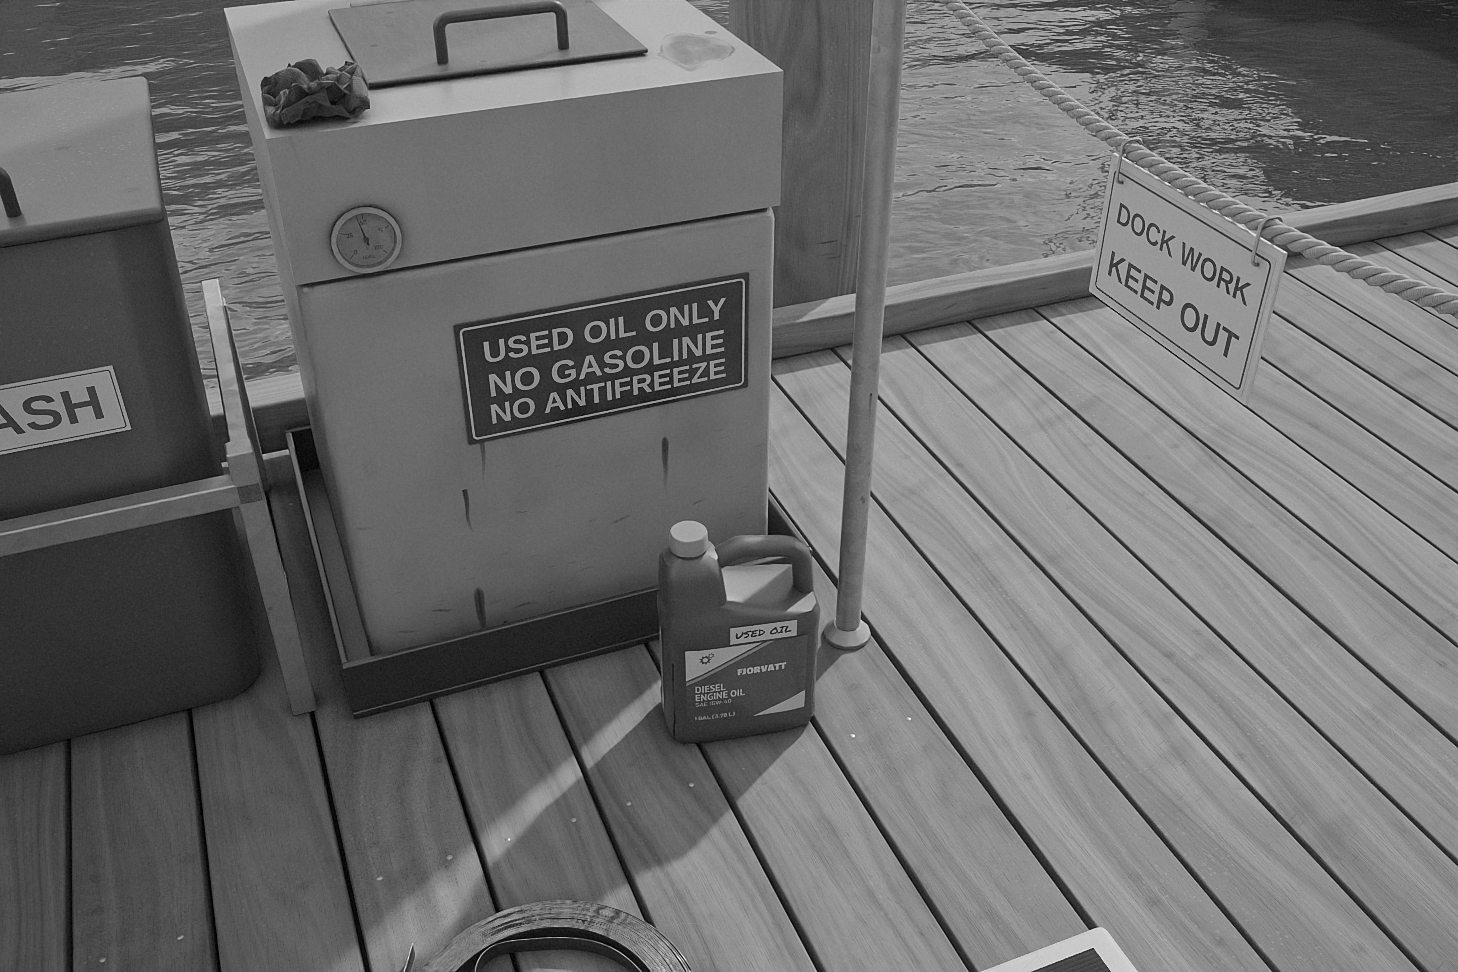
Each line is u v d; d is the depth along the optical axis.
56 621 1.550
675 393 1.660
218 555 1.599
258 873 1.489
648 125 1.454
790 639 1.581
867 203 1.448
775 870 1.496
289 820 1.552
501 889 1.473
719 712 1.625
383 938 1.420
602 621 1.755
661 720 1.689
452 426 1.566
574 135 1.428
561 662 1.767
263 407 2.064
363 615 1.685
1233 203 0.940
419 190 1.396
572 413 1.619
